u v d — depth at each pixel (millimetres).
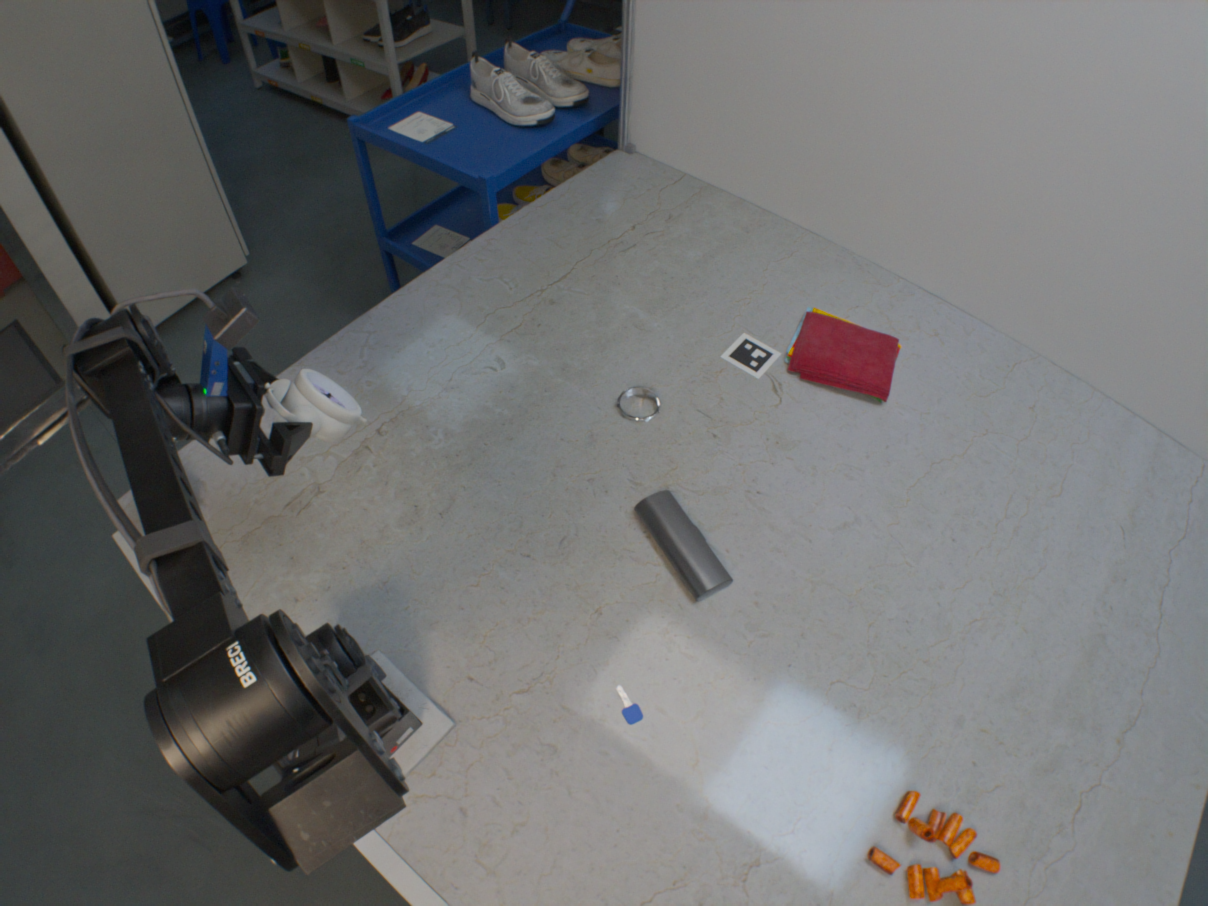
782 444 1060
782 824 742
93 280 2336
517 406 1103
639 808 756
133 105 1851
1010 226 1074
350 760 350
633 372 1146
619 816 751
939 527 972
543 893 700
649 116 1459
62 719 1576
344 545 956
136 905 1323
